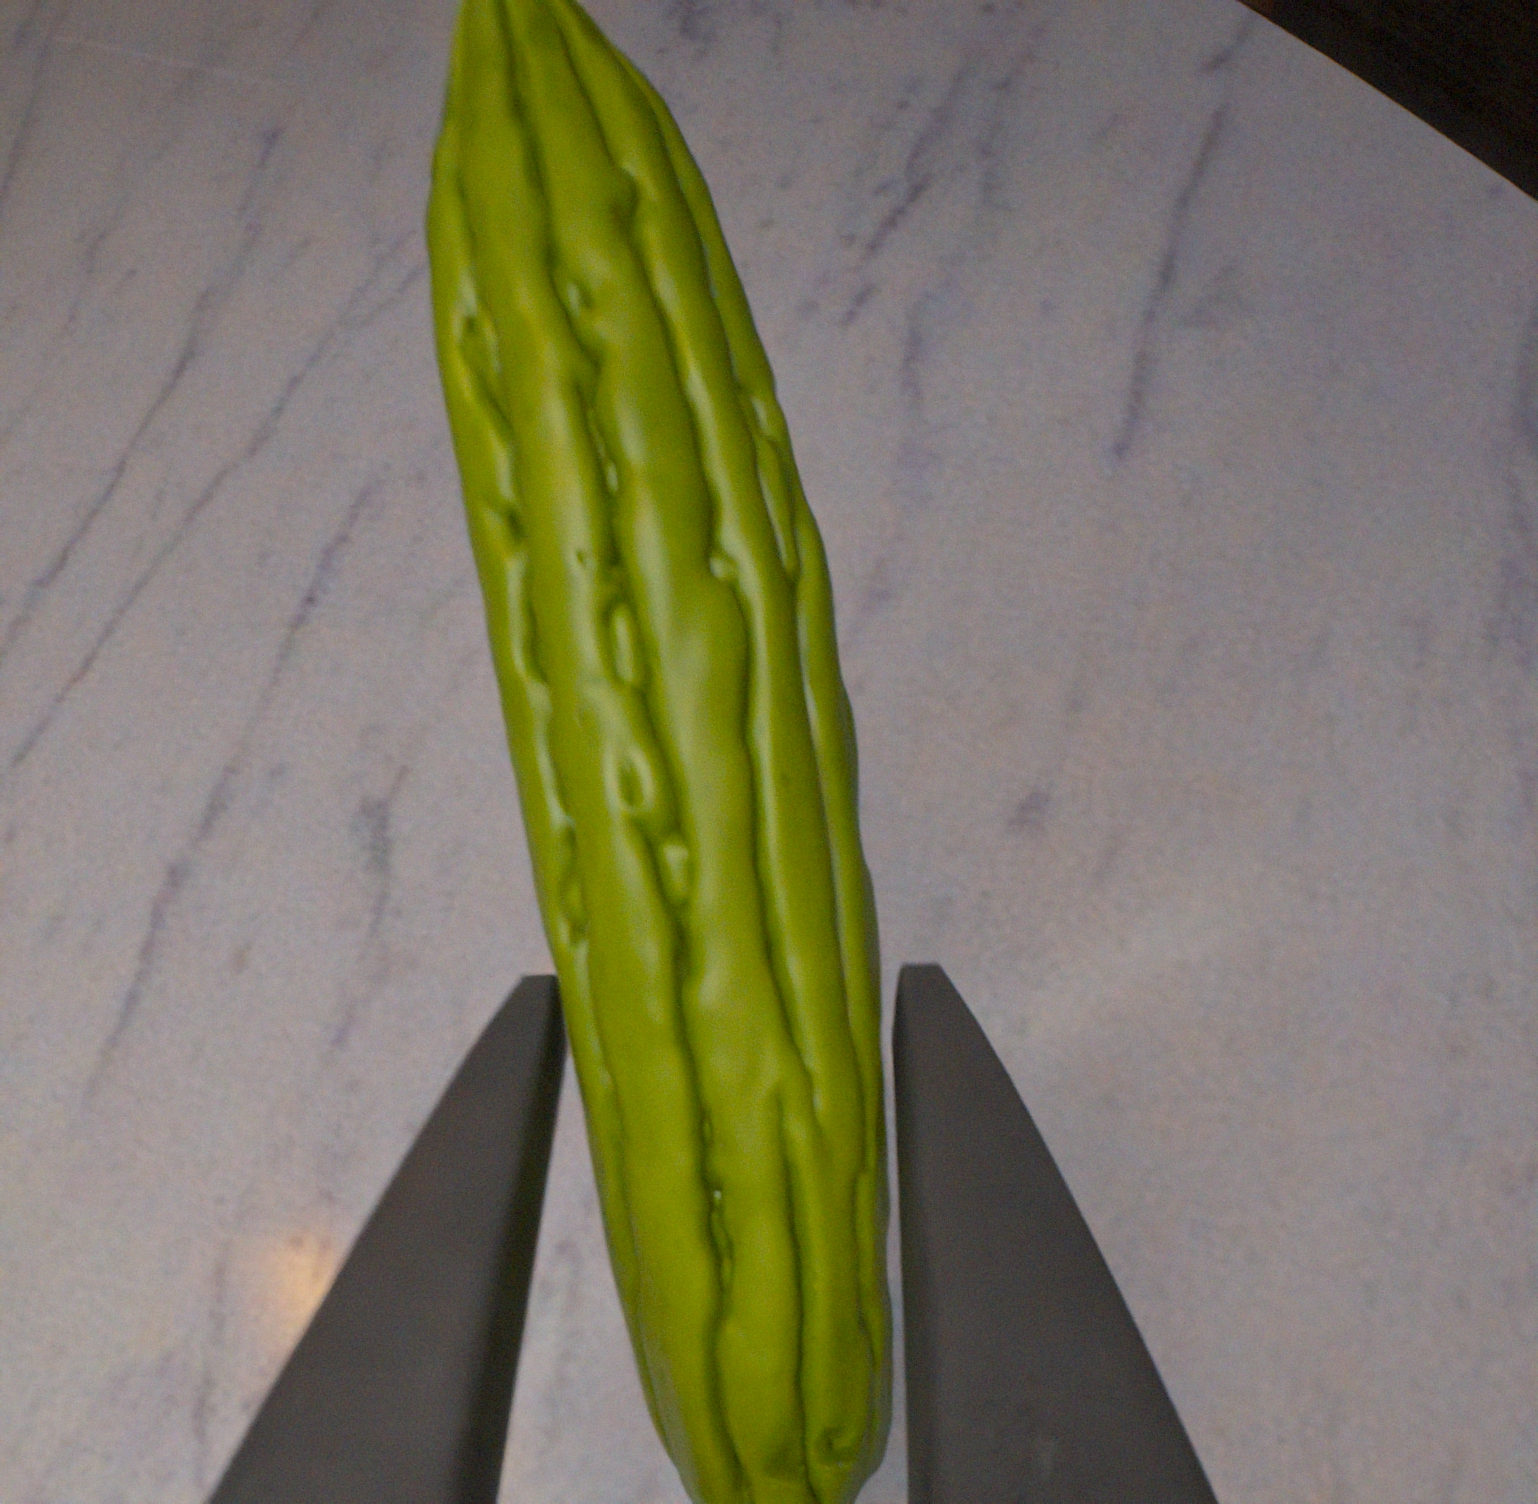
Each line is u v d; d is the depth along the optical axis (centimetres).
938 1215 12.1
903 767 34.2
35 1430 35.3
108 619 42.2
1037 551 34.9
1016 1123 12.5
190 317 45.3
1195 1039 30.6
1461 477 32.4
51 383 46.1
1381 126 35.9
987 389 36.6
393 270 43.5
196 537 42.3
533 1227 14.2
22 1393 35.7
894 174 39.6
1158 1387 10.6
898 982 14.3
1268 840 31.3
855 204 39.6
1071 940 31.9
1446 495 32.4
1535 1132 28.1
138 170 48.5
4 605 43.6
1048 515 35.1
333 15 48.5
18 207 49.7
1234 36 38.1
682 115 42.5
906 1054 13.5
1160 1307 29.3
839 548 36.4
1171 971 31.1
